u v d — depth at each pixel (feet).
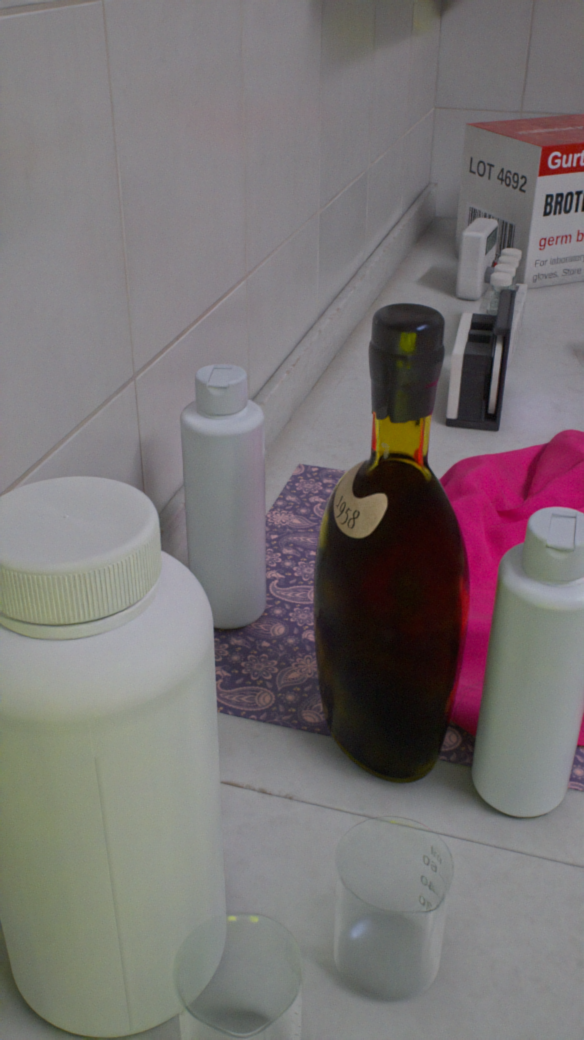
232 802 1.723
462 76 4.714
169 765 1.145
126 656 1.067
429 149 4.853
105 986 1.281
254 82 2.407
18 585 1.037
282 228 2.799
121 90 1.773
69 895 1.192
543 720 1.547
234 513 1.967
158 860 1.202
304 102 2.813
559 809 1.712
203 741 1.196
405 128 4.220
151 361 2.084
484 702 1.621
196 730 1.170
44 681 1.043
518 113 4.723
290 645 2.084
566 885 1.578
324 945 1.485
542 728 1.556
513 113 4.728
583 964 1.460
